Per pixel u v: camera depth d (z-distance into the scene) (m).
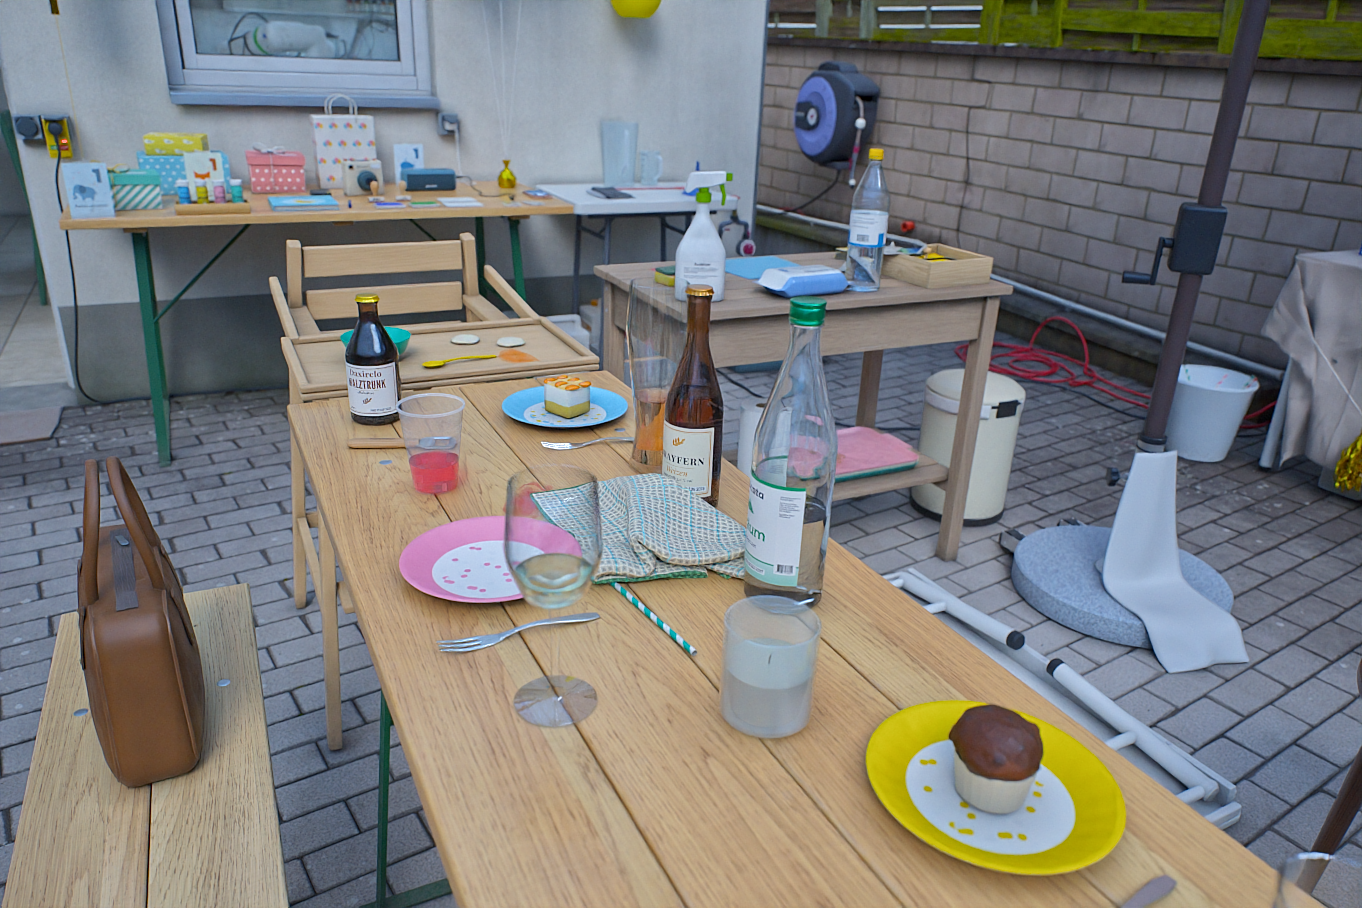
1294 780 1.877
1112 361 4.389
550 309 4.153
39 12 3.038
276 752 1.836
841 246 6.055
